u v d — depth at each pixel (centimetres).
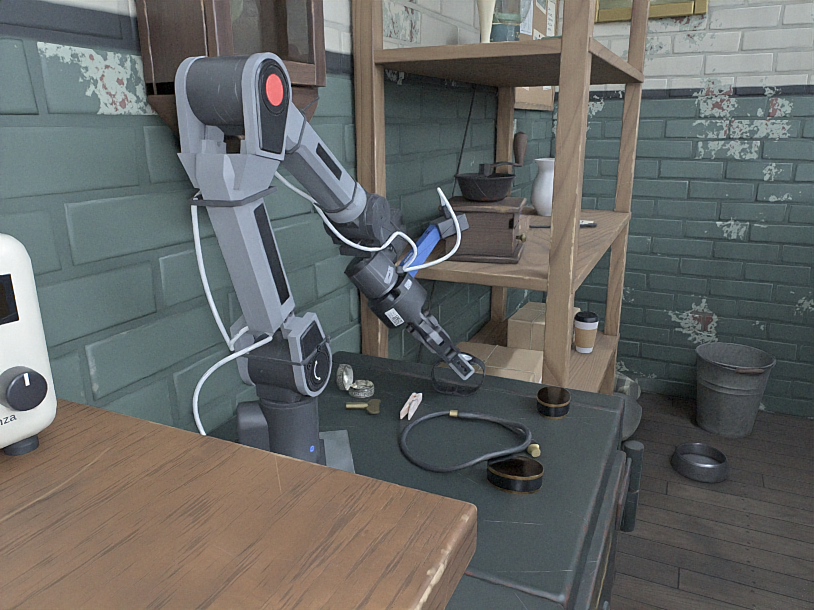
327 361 67.9
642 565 162.6
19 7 55.7
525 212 178.0
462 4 151.0
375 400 88.3
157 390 75.5
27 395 40.1
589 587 61.4
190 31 63.9
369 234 77.9
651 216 247.1
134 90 67.8
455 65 110.8
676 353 256.4
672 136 236.3
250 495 38.4
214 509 37.0
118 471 41.2
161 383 75.9
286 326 63.5
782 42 214.5
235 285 60.6
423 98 136.9
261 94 52.5
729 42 220.9
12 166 56.7
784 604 149.1
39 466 41.9
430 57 101.2
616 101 241.6
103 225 66.1
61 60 59.8
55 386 62.9
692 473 201.0
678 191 240.3
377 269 82.2
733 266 239.1
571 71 92.5
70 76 60.8
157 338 74.6
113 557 33.0
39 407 42.5
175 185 74.9
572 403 88.8
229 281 85.5
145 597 30.2
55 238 61.5
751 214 231.9
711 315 247.2
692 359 254.4
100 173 65.2
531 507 64.6
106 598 30.1
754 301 239.3
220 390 86.2
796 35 212.3
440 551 33.2
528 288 104.3
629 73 136.7
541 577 54.6
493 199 115.2
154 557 33.0
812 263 227.8
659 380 262.2
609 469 77.4
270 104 53.7
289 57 81.8
